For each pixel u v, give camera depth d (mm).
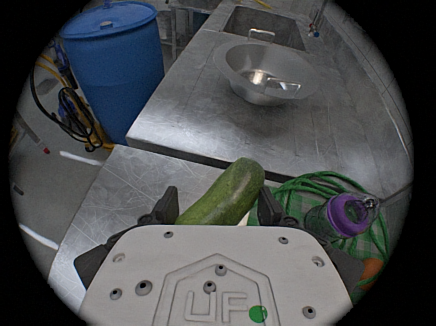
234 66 542
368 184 383
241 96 484
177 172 352
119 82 828
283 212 129
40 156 1284
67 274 236
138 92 926
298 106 505
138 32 723
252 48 538
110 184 325
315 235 105
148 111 434
